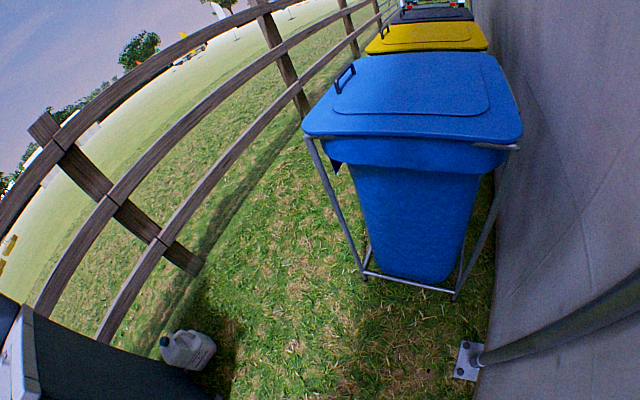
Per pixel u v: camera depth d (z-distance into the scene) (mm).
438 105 383
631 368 90
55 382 288
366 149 450
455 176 442
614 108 176
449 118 360
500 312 633
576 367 185
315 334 969
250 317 1111
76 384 348
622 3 98
